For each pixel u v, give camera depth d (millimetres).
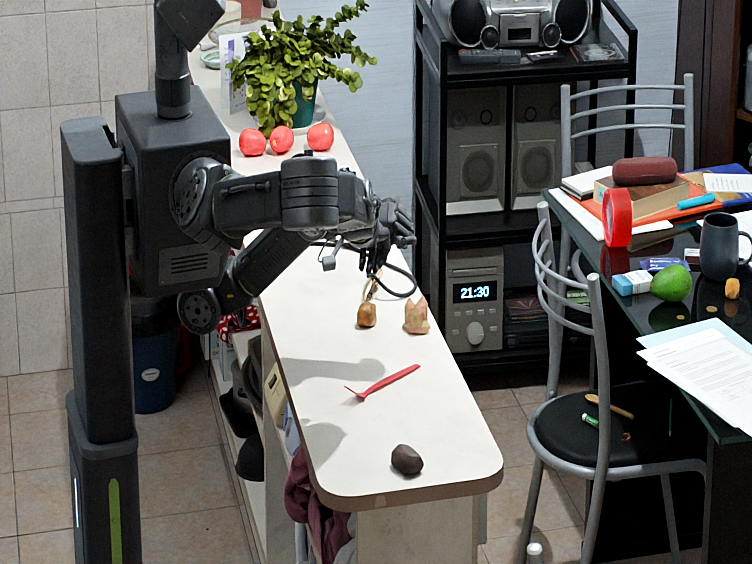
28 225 5628
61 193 5623
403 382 3554
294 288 3909
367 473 3270
